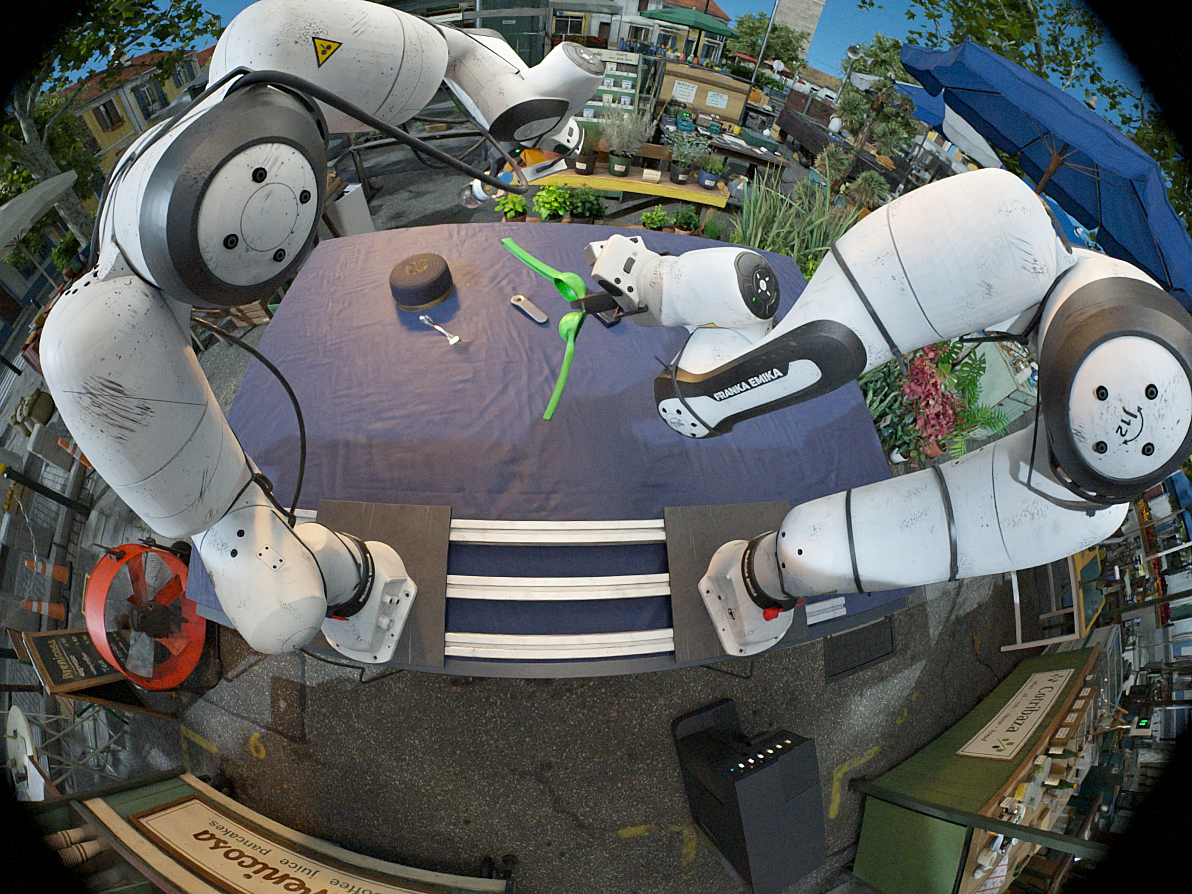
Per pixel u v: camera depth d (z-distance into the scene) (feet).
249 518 0.822
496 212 8.675
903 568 0.771
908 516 0.770
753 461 2.621
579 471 2.466
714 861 2.894
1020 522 0.413
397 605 1.802
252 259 0.348
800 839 1.835
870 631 4.705
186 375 0.440
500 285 3.207
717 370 1.044
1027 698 2.321
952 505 0.630
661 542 2.261
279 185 0.316
